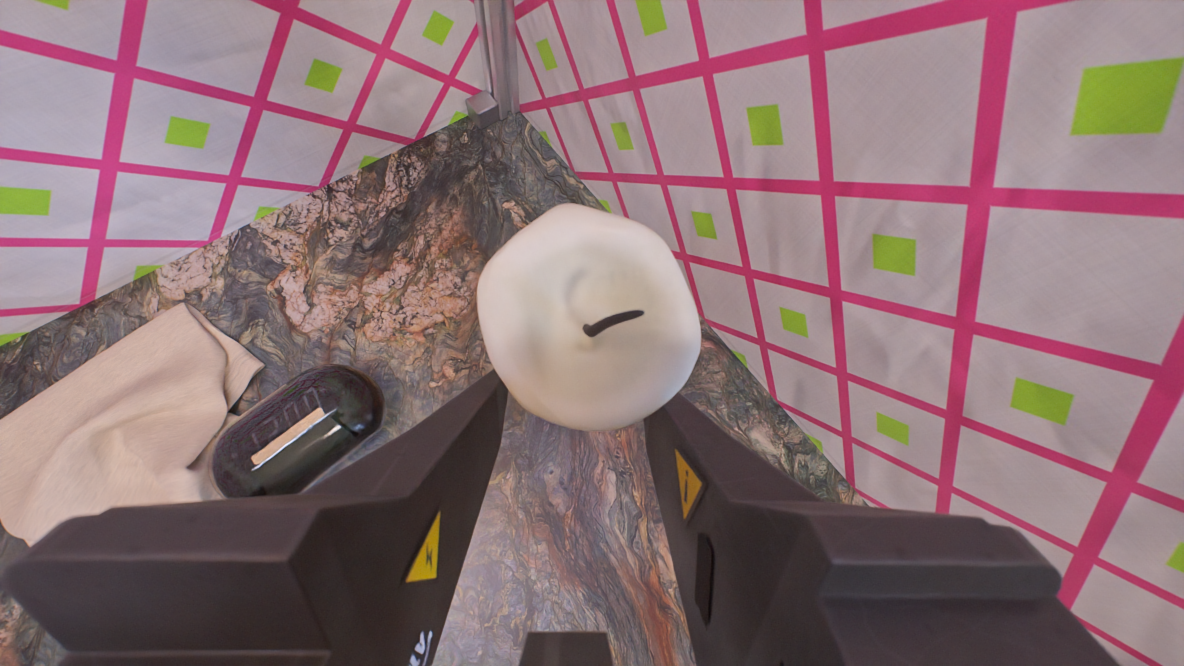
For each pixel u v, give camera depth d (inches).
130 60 12.77
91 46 12.04
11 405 16.05
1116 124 7.20
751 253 15.68
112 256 16.67
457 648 15.65
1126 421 9.58
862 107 10.03
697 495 3.35
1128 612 12.29
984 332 10.86
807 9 9.74
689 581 3.63
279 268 18.86
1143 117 6.93
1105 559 11.90
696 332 3.58
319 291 18.79
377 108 18.96
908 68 8.93
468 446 3.70
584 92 17.78
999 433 12.17
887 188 10.65
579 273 3.63
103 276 17.03
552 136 21.89
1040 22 7.19
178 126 14.79
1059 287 9.11
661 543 17.60
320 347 18.11
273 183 18.57
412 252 19.88
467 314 19.36
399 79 18.58
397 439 3.34
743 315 18.21
